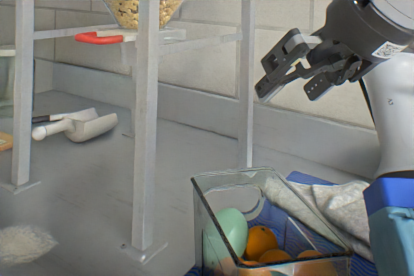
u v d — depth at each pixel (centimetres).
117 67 138.3
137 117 64.1
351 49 38.3
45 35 85.8
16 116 83.2
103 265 61.7
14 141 83.6
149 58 62.8
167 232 69.1
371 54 37.9
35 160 95.2
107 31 83.1
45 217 73.3
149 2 62.3
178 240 67.1
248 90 89.9
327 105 97.2
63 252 64.5
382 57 38.2
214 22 115.1
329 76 48.0
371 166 90.0
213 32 115.4
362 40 37.4
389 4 35.7
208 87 116.8
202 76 117.9
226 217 59.0
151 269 60.8
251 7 89.4
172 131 113.7
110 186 83.6
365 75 51.0
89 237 67.8
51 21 158.8
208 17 116.3
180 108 120.0
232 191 82.5
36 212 74.8
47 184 84.4
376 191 41.9
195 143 105.8
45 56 161.3
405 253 37.1
